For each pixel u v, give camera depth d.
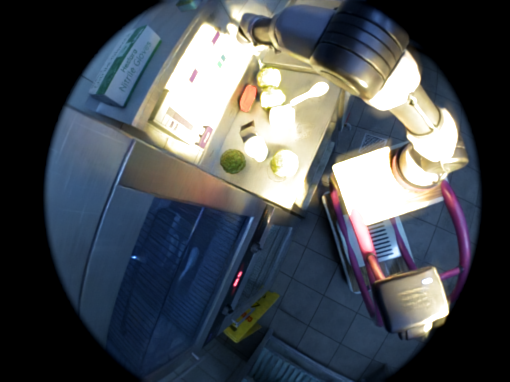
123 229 0.243
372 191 0.679
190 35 0.450
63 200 0.165
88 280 0.216
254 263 0.864
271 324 1.654
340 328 1.470
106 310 0.254
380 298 0.264
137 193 0.244
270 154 0.975
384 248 1.246
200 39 0.717
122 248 0.251
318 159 1.253
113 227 0.229
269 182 0.950
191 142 0.771
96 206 0.200
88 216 0.195
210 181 0.370
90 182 0.186
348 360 1.396
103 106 0.495
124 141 0.204
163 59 0.432
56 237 0.165
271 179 0.949
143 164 0.236
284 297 1.662
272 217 0.834
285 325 1.615
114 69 0.393
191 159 0.954
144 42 0.414
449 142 0.350
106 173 0.199
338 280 1.546
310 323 1.553
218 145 1.058
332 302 1.529
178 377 0.495
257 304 1.477
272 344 1.515
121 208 0.231
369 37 0.189
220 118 0.995
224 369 1.474
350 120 1.739
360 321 1.431
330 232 1.634
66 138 0.149
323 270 1.599
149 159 0.241
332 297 1.536
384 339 1.342
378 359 1.320
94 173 0.187
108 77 0.396
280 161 0.848
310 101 0.953
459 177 1.352
